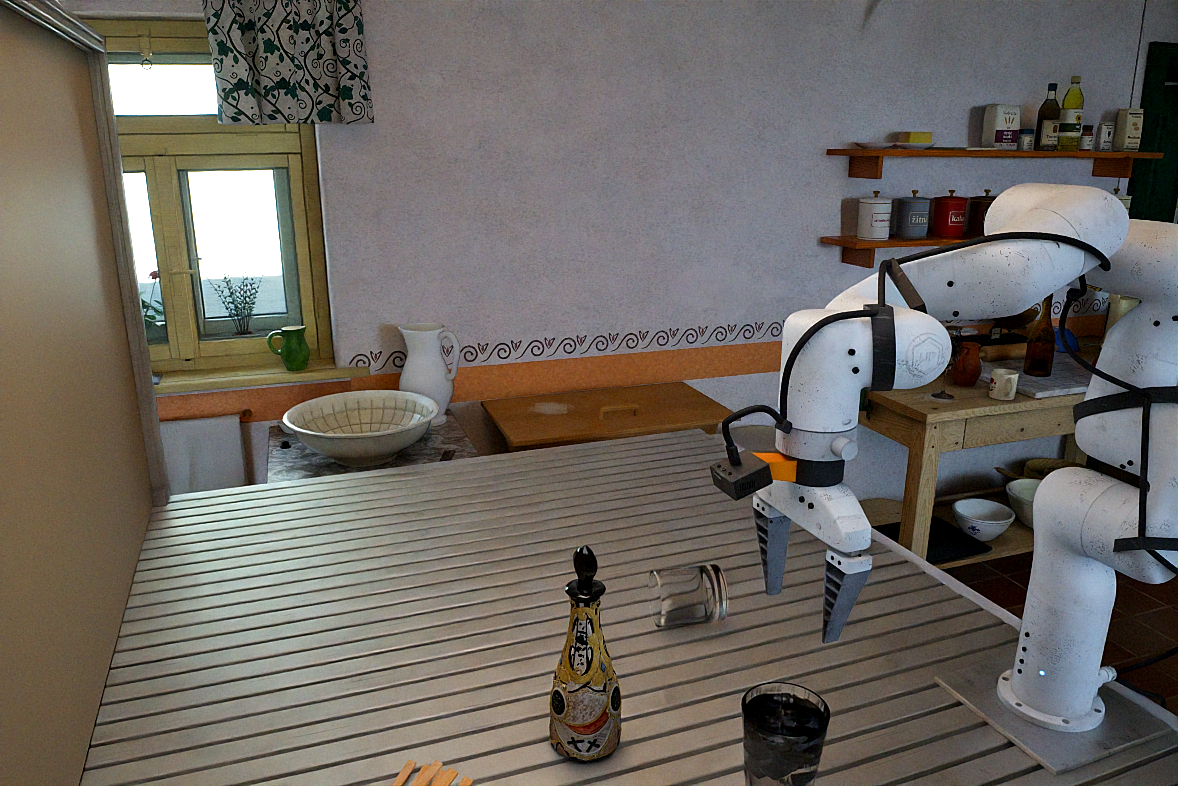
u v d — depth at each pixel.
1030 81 3.217
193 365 2.627
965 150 2.946
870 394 2.850
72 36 1.253
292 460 2.342
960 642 1.220
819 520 0.795
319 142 2.484
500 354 2.835
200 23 2.404
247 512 1.667
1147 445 0.885
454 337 2.560
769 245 3.047
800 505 0.822
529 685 1.131
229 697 1.104
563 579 1.409
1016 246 0.813
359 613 1.306
